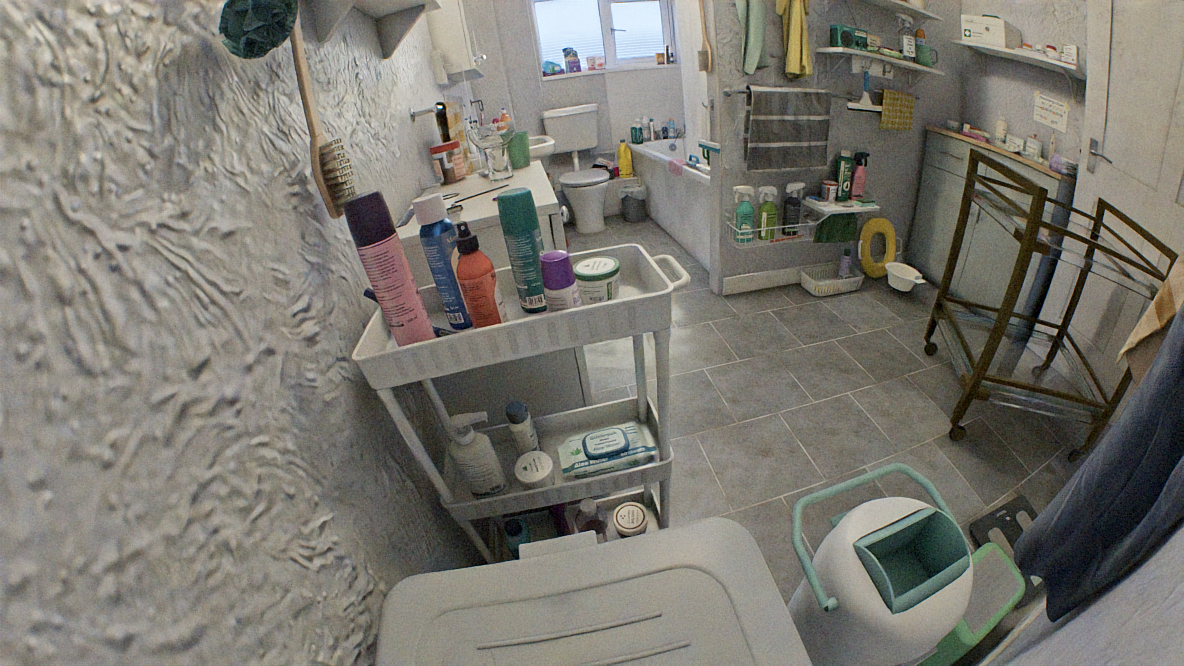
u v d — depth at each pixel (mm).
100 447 126
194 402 223
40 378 82
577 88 2711
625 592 366
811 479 1069
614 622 342
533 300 556
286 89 358
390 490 531
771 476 1103
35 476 69
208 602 182
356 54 569
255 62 284
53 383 93
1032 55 715
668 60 2719
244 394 284
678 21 1717
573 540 435
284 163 370
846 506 977
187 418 213
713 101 1416
